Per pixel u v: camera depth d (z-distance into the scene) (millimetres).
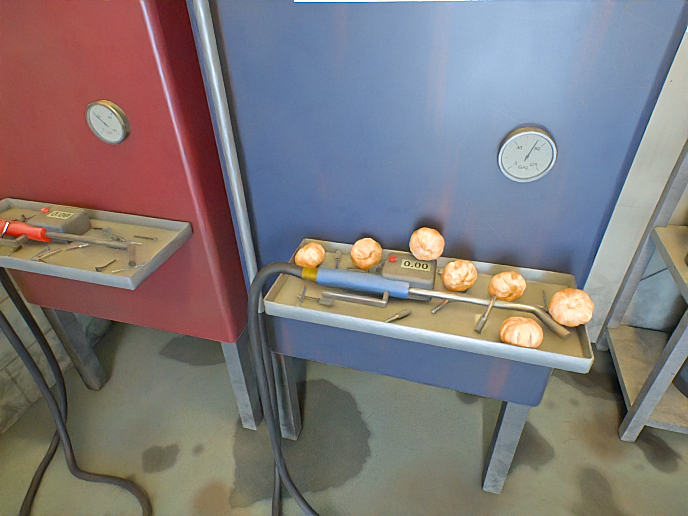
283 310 717
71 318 1414
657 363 1205
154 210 955
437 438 1384
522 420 1042
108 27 742
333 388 1552
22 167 992
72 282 1193
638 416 1295
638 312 1572
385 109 688
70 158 936
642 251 1405
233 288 1100
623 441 1365
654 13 536
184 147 844
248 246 871
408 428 1415
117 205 977
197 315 1125
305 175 797
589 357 613
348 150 745
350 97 693
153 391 1567
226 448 1378
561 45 578
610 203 677
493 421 1429
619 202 1373
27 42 804
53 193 1013
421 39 619
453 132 679
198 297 1082
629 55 565
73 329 1427
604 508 1209
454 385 1004
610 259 1487
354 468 1312
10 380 1448
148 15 715
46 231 913
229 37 694
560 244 735
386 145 721
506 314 715
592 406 1468
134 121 836
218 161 954
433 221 777
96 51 774
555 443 1363
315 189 808
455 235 781
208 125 900
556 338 669
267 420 1040
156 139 845
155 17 722
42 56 812
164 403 1524
